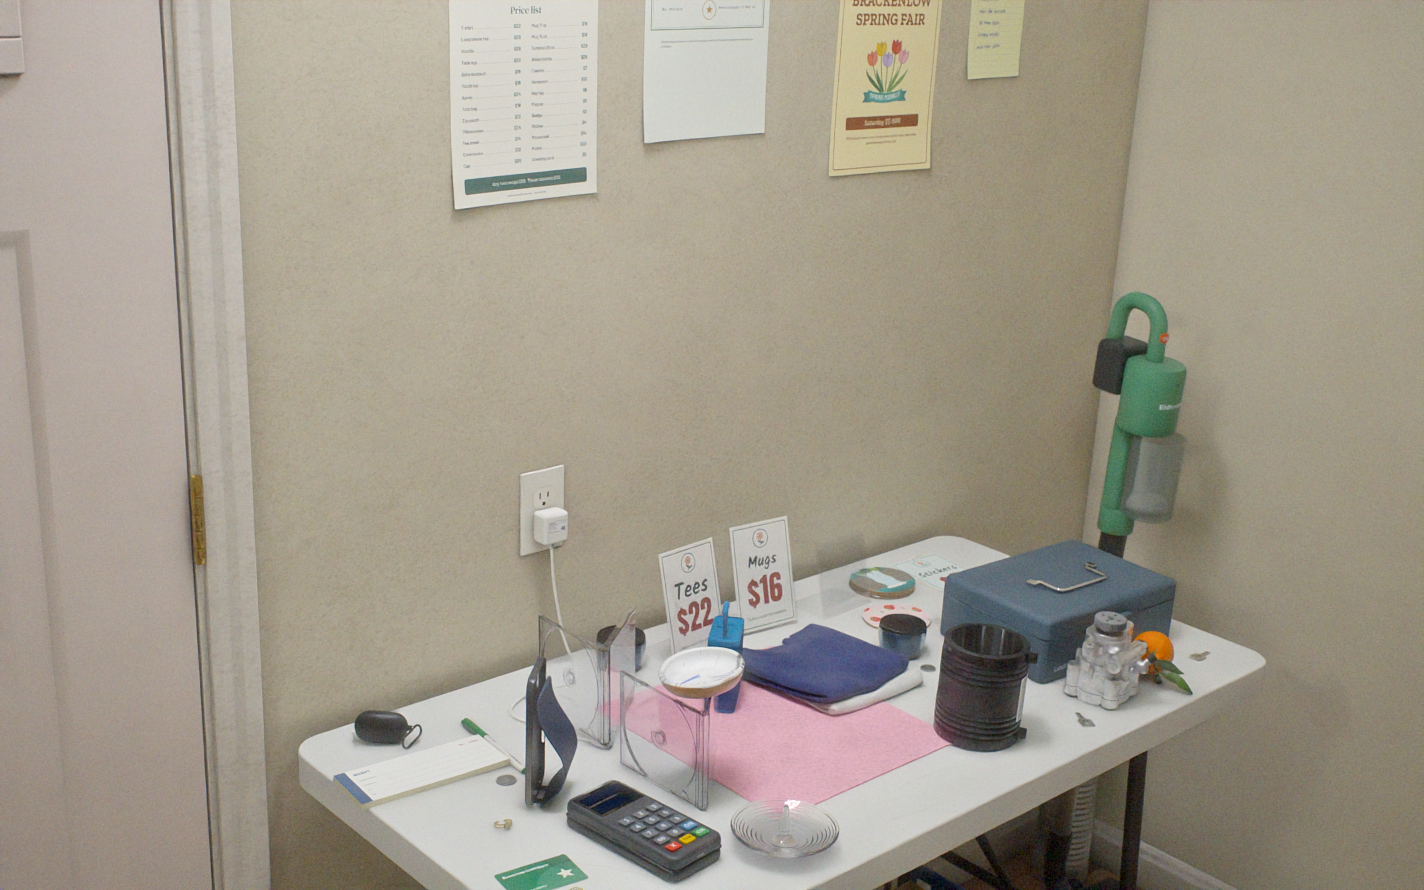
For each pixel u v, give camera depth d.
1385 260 2.590
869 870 1.840
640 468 2.313
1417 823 2.726
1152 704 2.225
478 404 2.096
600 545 2.302
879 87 2.427
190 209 1.762
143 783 1.923
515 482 2.170
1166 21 2.795
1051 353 2.897
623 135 2.135
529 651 2.267
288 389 1.909
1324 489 2.739
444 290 2.015
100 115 1.682
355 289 1.932
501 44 1.975
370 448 2.005
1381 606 2.703
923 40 2.463
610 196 2.148
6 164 1.633
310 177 1.855
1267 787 2.925
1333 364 2.687
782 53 2.281
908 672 2.237
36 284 1.685
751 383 2.416
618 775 1.980
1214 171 2.780
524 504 2.184
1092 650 2.172
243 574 1.917
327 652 2.044
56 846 1.876
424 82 1.919
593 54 2.068
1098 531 3.094
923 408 2.699
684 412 2.341
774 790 1.960
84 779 1.871
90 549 1.801
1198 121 2.785
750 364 2.404
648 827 1.816
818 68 2.335
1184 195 2.830
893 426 2.660
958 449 2.792
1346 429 2.691
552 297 2.129
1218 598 2.928
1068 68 2.713
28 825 1.842
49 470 1.747
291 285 1.875
